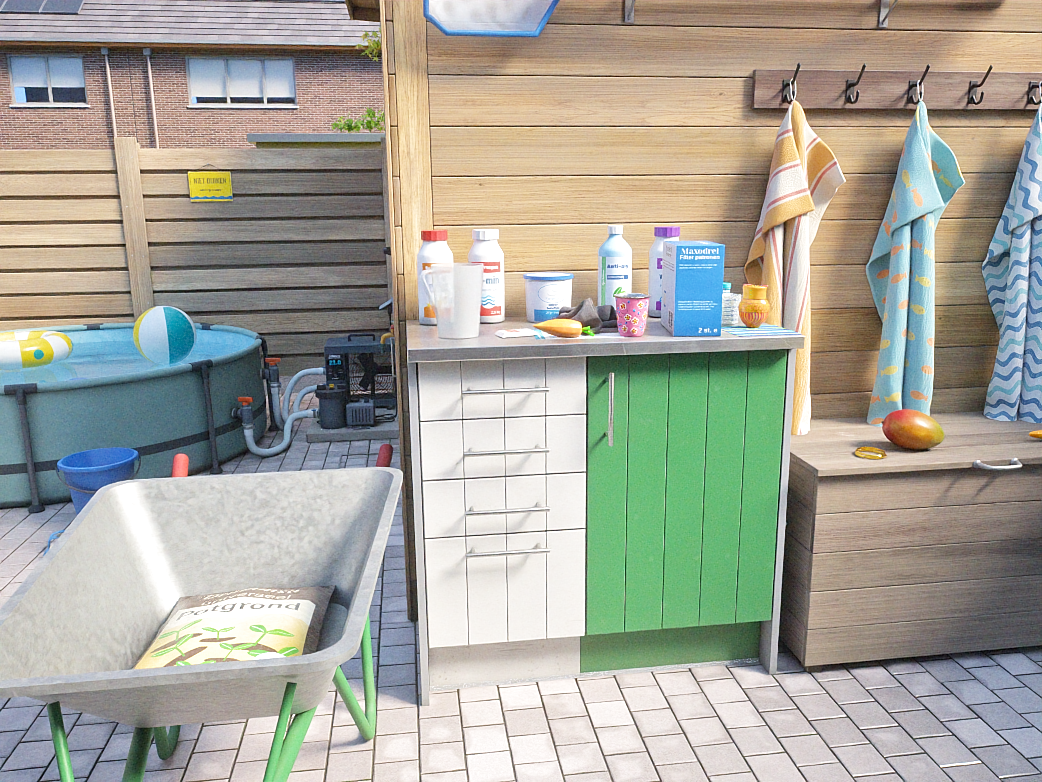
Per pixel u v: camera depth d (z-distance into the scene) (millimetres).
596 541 2002
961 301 2472
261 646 1453
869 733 1912
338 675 1663
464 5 2094
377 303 5296
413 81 2128
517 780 1772
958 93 2314
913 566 2110
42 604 1340
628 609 2054
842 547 2070
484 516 1949
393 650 2290
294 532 1866
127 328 5027
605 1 2151
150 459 3597
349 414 4360
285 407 4794
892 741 1884
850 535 2066
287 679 1207
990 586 2156
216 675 1082
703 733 1920
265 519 1862
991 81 2320
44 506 3423
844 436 2266
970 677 2131
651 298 2234
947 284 2454
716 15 2197
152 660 1430
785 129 2217
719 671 2171
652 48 2192
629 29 2174
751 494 2032
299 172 5079
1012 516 2119
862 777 1767
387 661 2235
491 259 2124
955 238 2426
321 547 1868
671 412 1957
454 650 2084
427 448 1894
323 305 5251
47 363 4218
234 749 1886
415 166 2174
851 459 2065
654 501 2001
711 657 2191
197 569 1829
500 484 1937
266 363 4452
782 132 2221
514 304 2288
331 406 4330
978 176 2395
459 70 2138
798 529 2133
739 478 2019
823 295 2408
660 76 2212
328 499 1885
